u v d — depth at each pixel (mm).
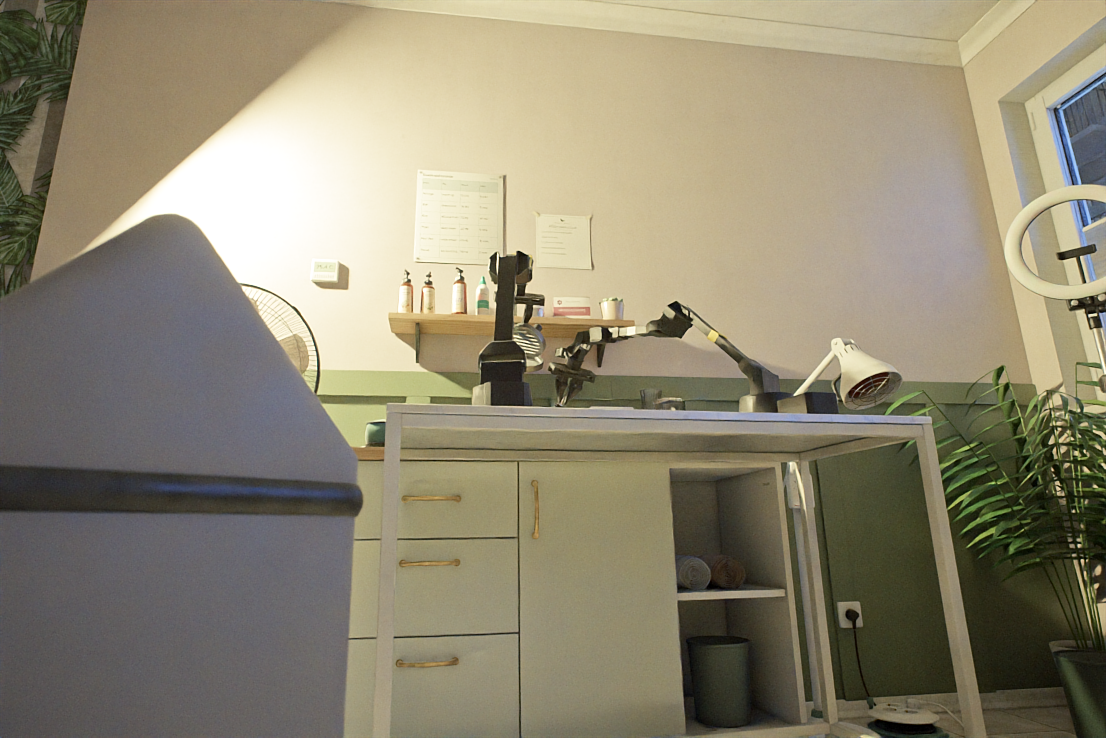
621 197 2500
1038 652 2271
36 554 438
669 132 2612
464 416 1139
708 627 2077
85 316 485
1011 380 2549
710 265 2480
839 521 2279
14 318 456
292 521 562
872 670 2168
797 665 1677
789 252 2549
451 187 2400
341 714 562
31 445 448
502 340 1443
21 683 420
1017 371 2564
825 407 1349
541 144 2509
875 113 2801
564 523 1665
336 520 590
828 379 2429
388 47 2522
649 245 2463
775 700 1769
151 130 2288
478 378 2219
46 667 430
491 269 1577
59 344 470
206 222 2230
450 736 1498
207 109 2340
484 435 1372
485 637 1565
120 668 457
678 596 1691
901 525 2320
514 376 1394
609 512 1690
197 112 2332
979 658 2224
